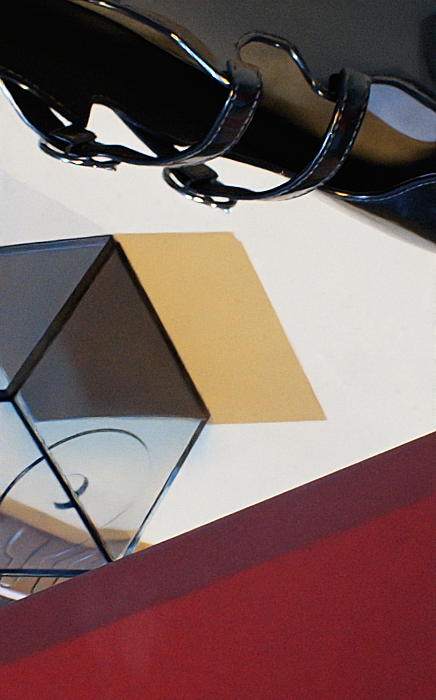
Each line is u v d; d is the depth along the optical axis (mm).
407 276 552
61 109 453
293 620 80
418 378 579
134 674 82
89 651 84
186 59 495
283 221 557
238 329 596
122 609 86
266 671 79
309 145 524
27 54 453
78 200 585
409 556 80
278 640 80
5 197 597
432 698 74
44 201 591
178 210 571
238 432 631
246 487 649
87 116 457
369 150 516
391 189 489
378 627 78
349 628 79
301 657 79
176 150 474
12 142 579
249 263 574
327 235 553
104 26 479
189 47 411
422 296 555
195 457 649
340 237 552
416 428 595
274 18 428
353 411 601
